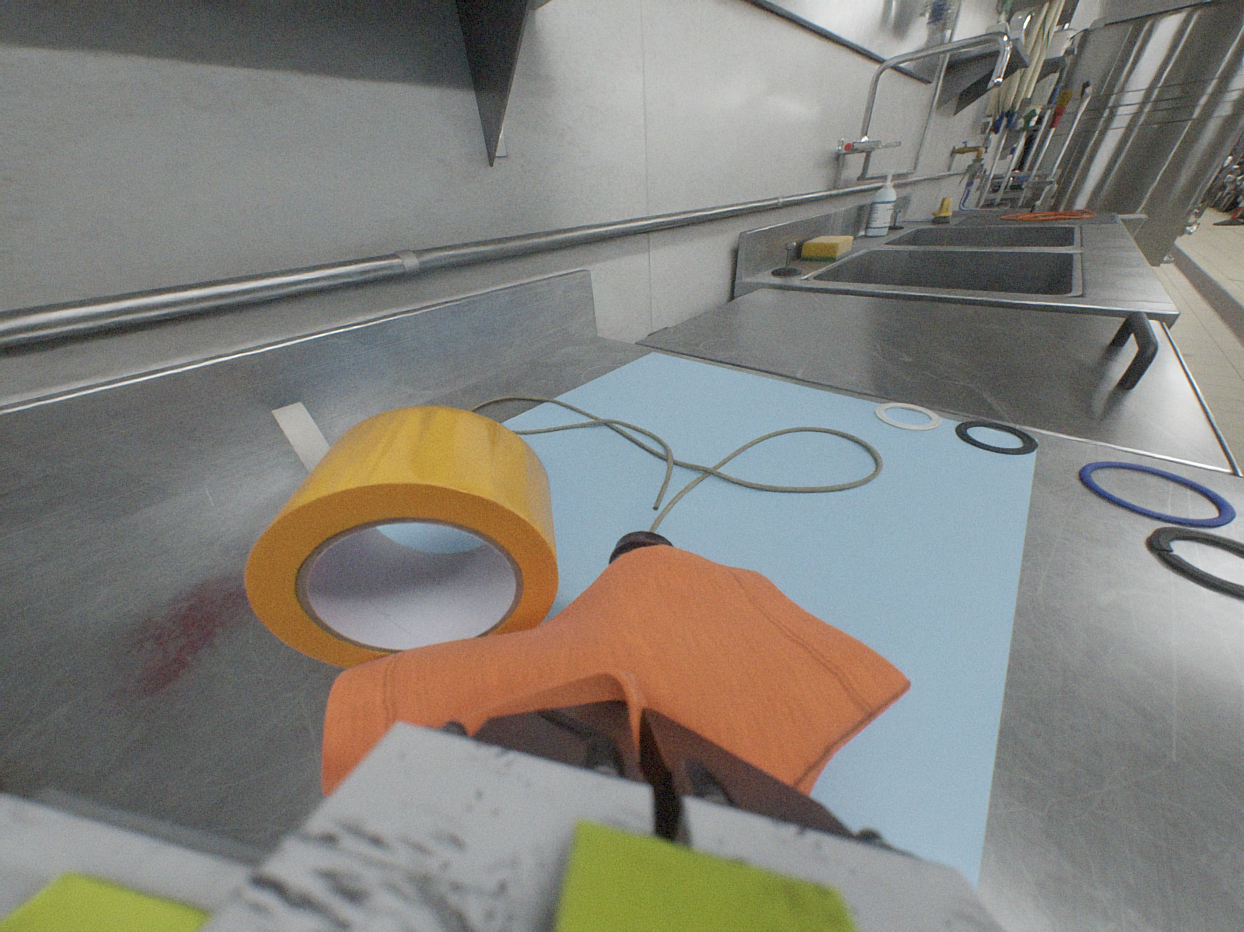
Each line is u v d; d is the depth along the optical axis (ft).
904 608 0.648
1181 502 0.800
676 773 0.241
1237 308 9.726
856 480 0.928
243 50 1.018
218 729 0.579
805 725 0.430
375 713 0.491
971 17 5.374
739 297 2.658
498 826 0.164
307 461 0.944
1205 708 0.507
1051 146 14.003
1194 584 0.650
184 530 0.976
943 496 0.860
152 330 1.061
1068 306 1.920
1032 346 1.571
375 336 1.334
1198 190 12.458
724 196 2.691
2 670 0.689
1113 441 1.019
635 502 0.923
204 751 0.556
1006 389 1.293
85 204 0.925
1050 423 1.110
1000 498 0.842
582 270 1.895
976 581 0.679
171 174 1.000
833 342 1.782
